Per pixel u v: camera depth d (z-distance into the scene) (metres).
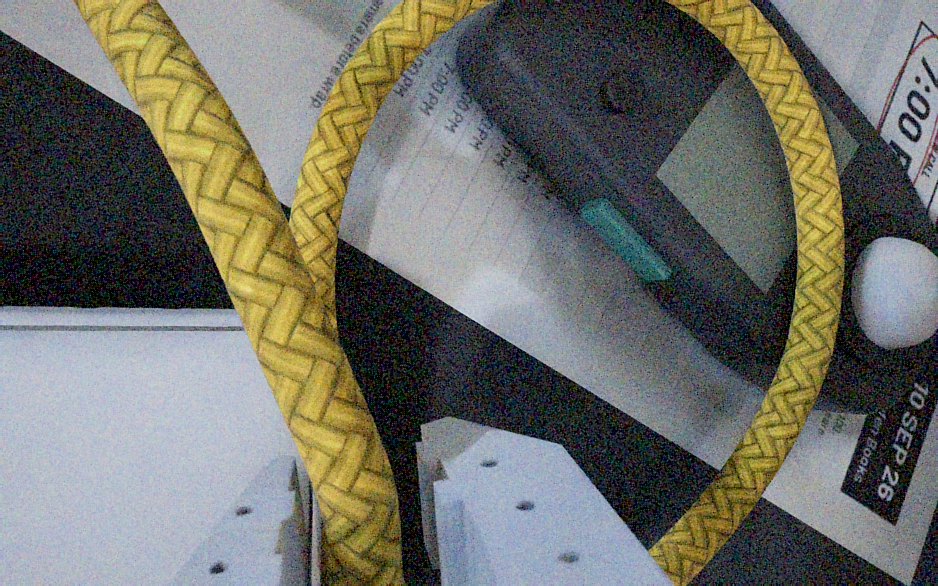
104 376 0.112
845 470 0.210
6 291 0.135
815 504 0.205
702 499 0.162
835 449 0.209
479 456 0.101
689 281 0.170
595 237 0.182
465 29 0.168
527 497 0.091
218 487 0.118
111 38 0.098
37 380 0.109
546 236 0.177
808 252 0.170
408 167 0.165
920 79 0.229
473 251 0.170
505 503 0.090
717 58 0.171
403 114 0.165
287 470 0.102
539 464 0.098
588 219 0.171
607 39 0.160
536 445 0.102
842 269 0.170
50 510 0.109
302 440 0.090
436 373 0.165
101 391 0.112
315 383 0.089
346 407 0.090
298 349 0.088
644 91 0.163
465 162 0.170
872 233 0.183
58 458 0.110
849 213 0.185
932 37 0.232
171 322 0.119
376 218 0.162
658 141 0.164
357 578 0.095
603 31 0.160
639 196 0.162
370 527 0.093
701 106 0.169
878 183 0.189
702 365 0.193
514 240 0.174
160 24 0.098
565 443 0.177
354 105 0.144
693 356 0.192
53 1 0.140
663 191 0.164
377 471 0.093
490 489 0.093
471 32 0.161
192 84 0.093
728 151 0.171
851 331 0.179
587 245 0.181
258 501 0.095
